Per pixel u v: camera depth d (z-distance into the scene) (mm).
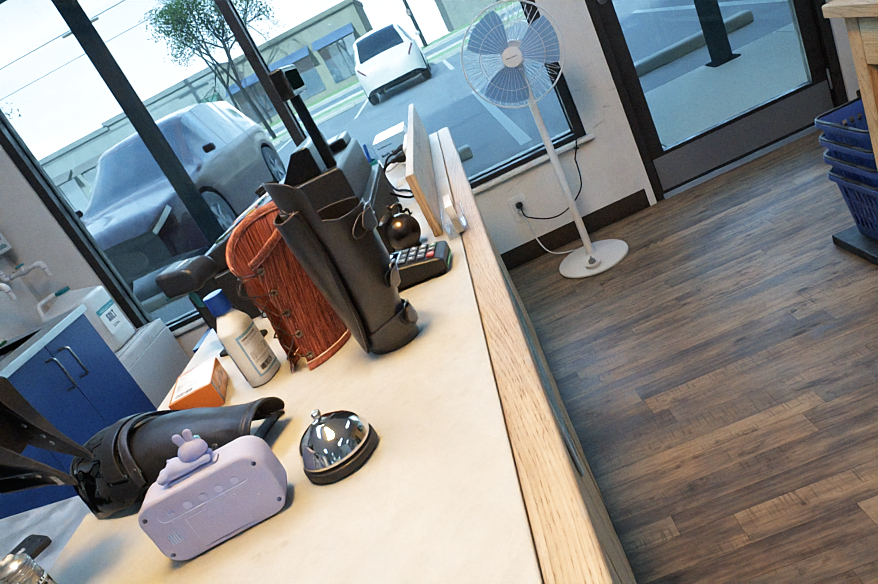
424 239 1256
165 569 656
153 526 629
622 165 3166
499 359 722
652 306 2422
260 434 824
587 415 2037
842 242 2183
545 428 578
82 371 2485
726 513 1501
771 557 1359
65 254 3212
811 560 1315
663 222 3013
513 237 3278
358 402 785
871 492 1385
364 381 828
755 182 2944
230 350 951
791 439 1601
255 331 977
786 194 2713
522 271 3253
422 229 1324
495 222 3245
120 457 790
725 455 1651
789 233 2436
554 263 3163
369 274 811
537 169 3155
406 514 562
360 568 529
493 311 836
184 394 968
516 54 2560
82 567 736
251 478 633
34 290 3263
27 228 3156
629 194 3221
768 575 1328
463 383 713
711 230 2734
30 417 651
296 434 785
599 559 432
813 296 2048
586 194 3212
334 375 887
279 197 769
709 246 2623
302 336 931
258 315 1305
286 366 997
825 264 2166
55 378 2340
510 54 2563
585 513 474
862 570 1253
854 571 1258
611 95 3040
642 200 3232
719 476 1602
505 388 665
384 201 1413
